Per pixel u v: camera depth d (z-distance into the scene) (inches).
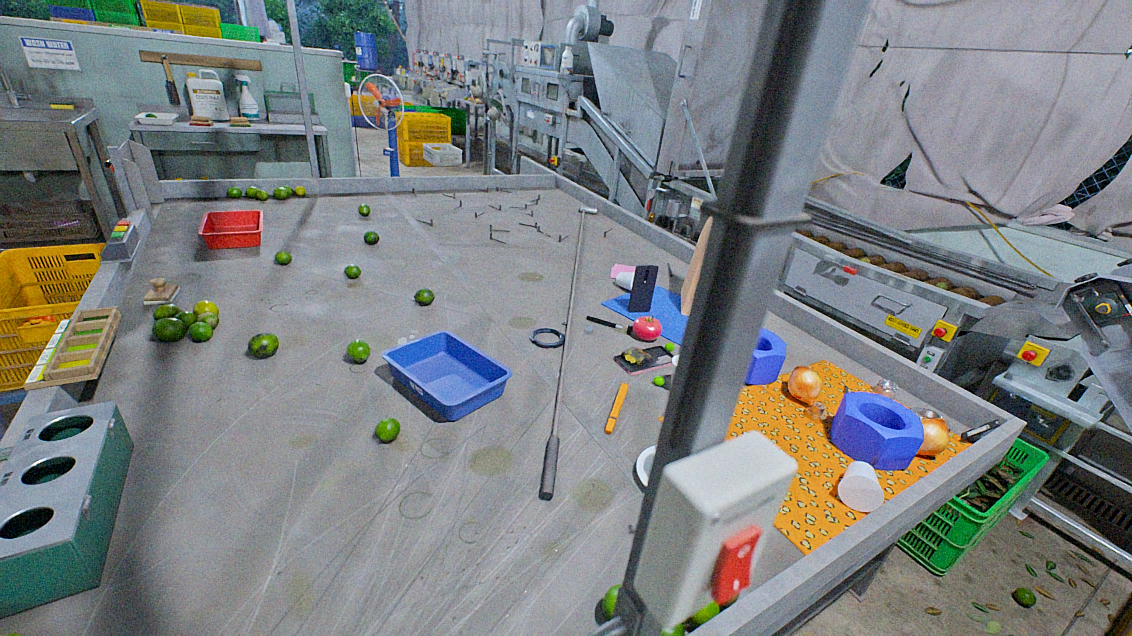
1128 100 95.84
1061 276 111.20
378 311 55.10
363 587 27.29
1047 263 112.88
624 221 94.32
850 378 52.98
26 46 104.27
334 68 134.21
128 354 43.45
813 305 100.48
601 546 31.24
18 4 508.58
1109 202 101.90
